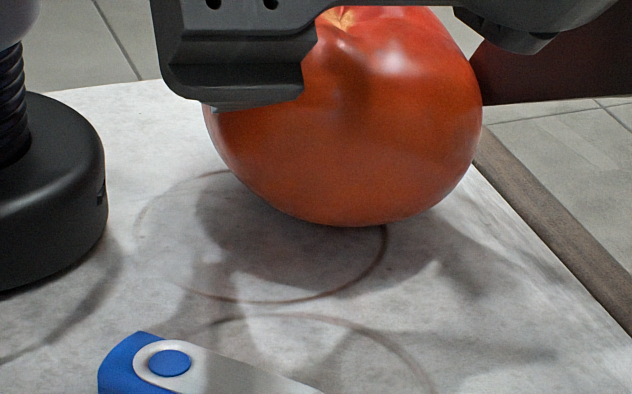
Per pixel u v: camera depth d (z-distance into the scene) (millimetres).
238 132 372
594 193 1844
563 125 1998
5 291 372
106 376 327
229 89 295
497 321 371
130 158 433
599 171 1893
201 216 407
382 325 367
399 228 406
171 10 287
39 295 371
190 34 283
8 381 342
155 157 434
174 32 286
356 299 376
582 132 1983
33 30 2180
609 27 355
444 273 388
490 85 394
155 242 395
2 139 371
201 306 370
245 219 407
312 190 370
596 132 1984
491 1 290
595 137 1972
